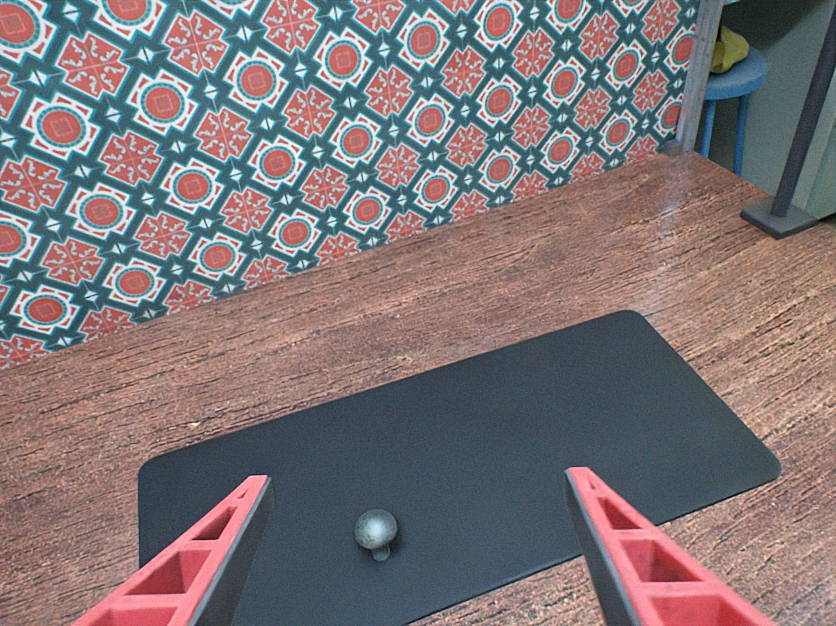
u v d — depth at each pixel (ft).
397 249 2.708
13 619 1.651
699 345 2.166
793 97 5.668
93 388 2.239
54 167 2.043
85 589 1.694
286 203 2.446
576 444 1.892
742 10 5.824
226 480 1.895
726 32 4.855
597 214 2.784
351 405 2.071
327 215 2.550
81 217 2.163
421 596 1.595
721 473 1.785
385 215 2.664
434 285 2.512
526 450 1.890
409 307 2.426
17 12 1.785
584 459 1.852
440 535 1.711
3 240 2.103
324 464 1.909
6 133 1.937
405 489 1.824
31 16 1.803
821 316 2.223
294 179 2.404
